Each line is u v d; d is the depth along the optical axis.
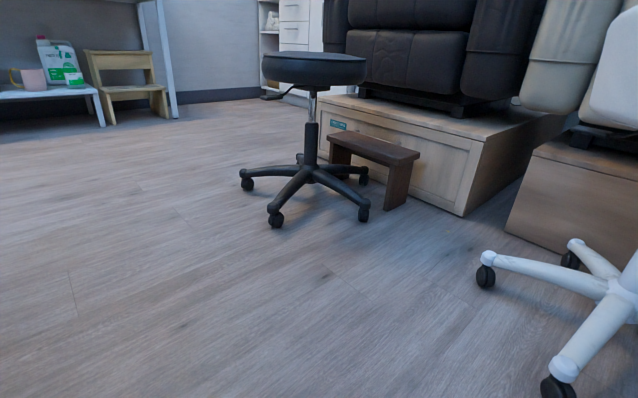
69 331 0.617
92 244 0.878
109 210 1.051
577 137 0.942
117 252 0.852
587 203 0.851
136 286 0.740
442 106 1.281
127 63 2.085
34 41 1.958
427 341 0.640
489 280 0.768
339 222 1.056
